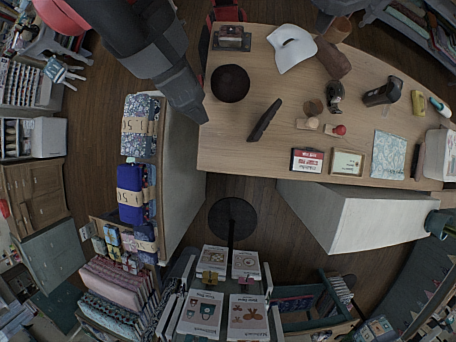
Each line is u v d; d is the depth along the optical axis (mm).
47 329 986
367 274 1465
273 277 1503
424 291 844
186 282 559
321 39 319
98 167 1420
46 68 804
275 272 1490
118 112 1316
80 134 1377
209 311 365
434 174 338
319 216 575
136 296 689
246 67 403
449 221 309
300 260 1452
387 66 355
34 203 983
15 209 729
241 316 355
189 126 746
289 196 975
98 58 1225
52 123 1103
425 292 816
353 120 405
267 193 1357
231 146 441
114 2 55
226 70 353
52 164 1254
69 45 864
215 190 1378
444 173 290
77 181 1474
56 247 1213
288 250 1438
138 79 1256
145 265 914
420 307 781
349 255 1422
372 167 415
